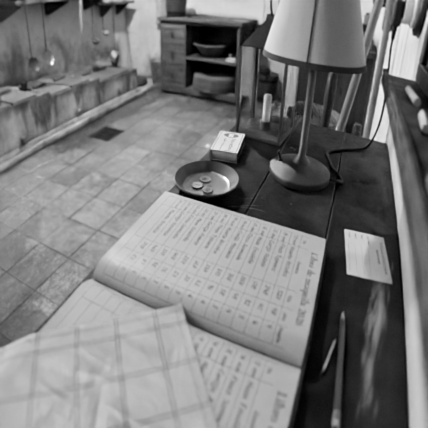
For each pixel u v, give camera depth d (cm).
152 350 35.3
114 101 369.1
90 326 37.1
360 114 211.1
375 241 54.9
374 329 40.4
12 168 244.2
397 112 33.0
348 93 101.2
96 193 219.3
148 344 35.9
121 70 379.9
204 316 39.6
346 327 40.7
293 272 45.4
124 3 405.7
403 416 31.2
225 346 36.6
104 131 307.7
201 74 390.4
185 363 34.3
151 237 50.1
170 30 371.7
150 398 30.9
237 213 56.1
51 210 201.9
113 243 180.0
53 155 263.7
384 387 33.9
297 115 202.3
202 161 70.7
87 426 28.1
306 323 38.5
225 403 31.1
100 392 30.9
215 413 30.3
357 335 39.7
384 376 35.0
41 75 341.1
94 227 190.2
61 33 352.5
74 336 35.8
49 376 31.5
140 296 42.0
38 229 185.6
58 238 180.4
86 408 29.4
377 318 41.8
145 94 402.8
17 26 297.6
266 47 60.2
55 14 337.4
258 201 63.3
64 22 352.2
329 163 78.2
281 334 37.2
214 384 32.7
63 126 304.4
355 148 85.1
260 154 79.9
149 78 469.8
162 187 228.7
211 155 76.2
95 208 205.4
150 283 42.6
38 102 272.5
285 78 76.4
